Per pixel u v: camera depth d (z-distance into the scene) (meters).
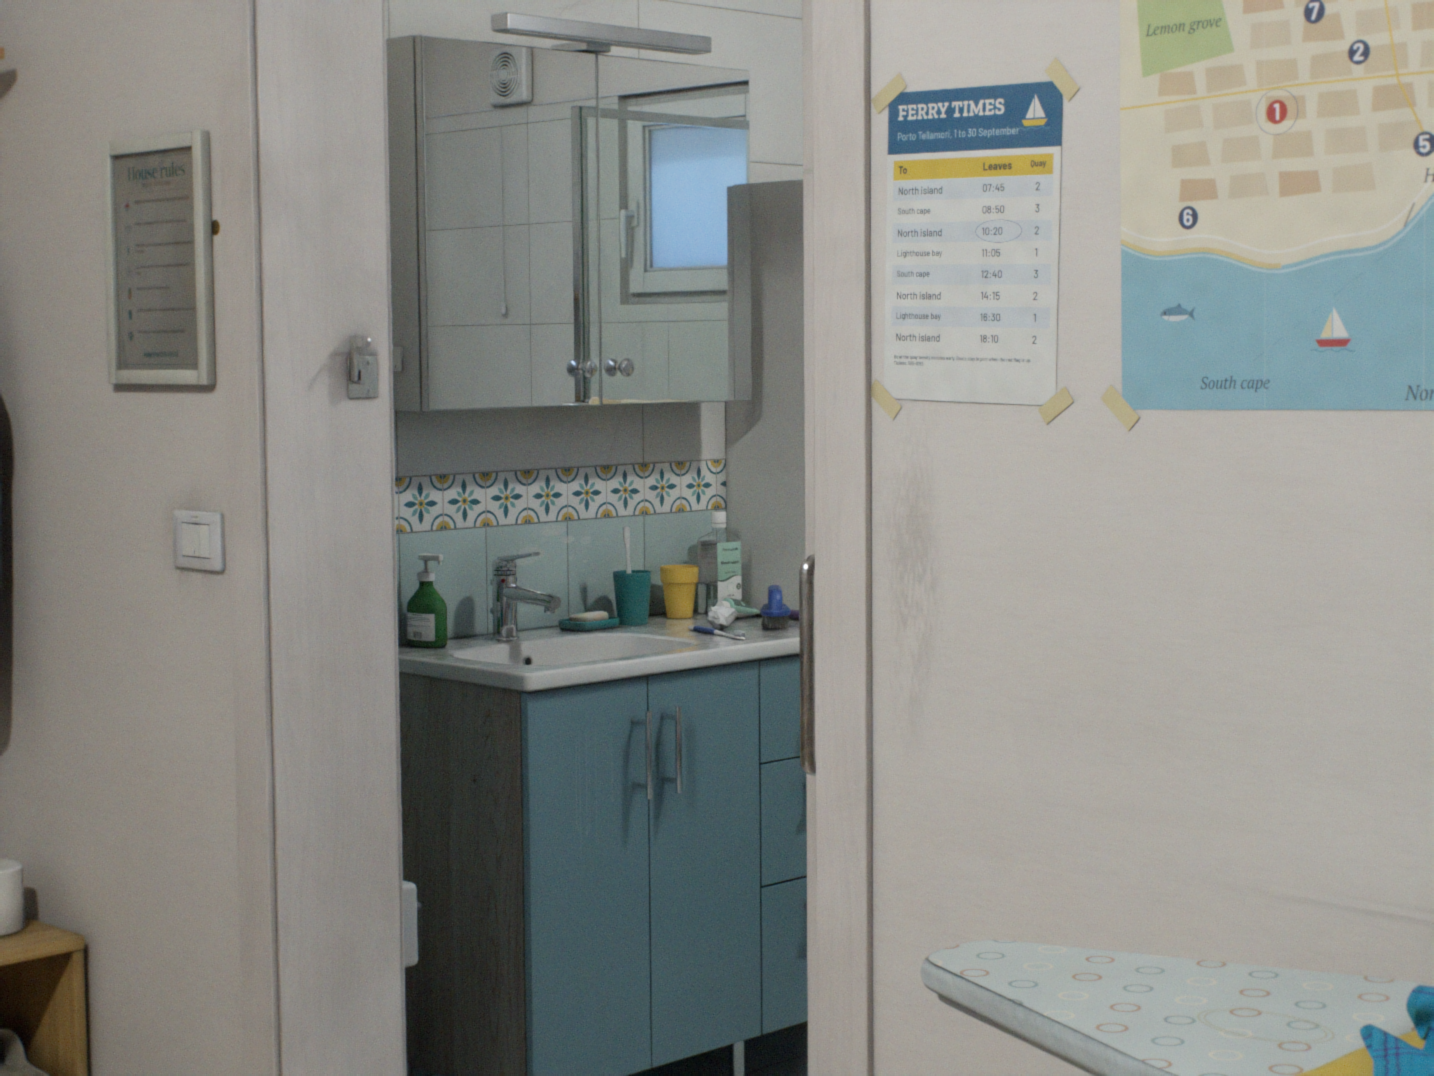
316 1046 3.206
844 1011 2.418
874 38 2.320
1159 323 2.105
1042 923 2.243
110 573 3.401
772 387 4.693
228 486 3.153
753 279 4.711
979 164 2.236
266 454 3.104
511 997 3.935
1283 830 2.050
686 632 4.386
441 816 4.037
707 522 4.774
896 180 2.310
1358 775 1.995
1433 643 1.938
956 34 2.247
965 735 2.295
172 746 3.313
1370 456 1.967
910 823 2.352
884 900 2.384
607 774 3.991
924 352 2.298
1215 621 2.085
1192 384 2.085
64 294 3.442
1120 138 2.121
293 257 3.113
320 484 3.162
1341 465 1.987
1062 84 2.163
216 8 3.100
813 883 2.564
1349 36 1.955
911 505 2.325
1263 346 2.032
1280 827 2.052
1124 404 2.137
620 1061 4.048
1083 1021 1.809
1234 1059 1.710
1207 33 2.051
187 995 3.327
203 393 3.200
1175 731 2.122
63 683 3.516
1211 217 2.060
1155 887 2.149
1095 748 2.186
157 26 3.222
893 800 2.366
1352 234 1.965
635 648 4.367
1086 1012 1.833
